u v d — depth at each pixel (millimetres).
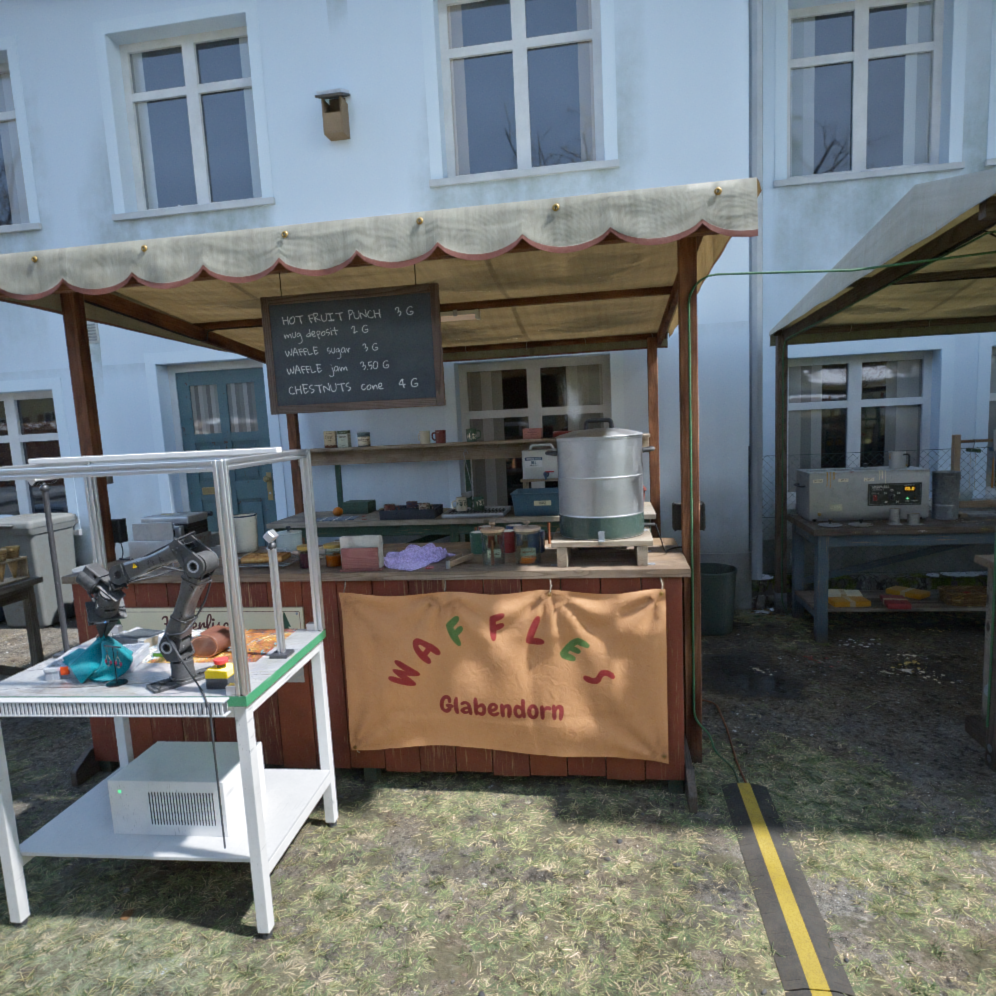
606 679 2532
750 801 2527
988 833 2295
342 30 4851
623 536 2555
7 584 3647
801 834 2340
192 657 2015
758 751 2901
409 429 5175
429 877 2215
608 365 5027
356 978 1825
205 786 2088
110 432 5572
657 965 1818
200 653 2201
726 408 4795
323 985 1807
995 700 2633
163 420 5505
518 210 2023
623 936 1924
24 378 5628
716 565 4636
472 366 5189
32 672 2148
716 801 2561
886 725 3090
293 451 2235
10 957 1960
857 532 4033
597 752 2584
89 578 1984
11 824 2048
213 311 3800
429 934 1968
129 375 5477
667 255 3170
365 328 2402
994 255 3155
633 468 2552
